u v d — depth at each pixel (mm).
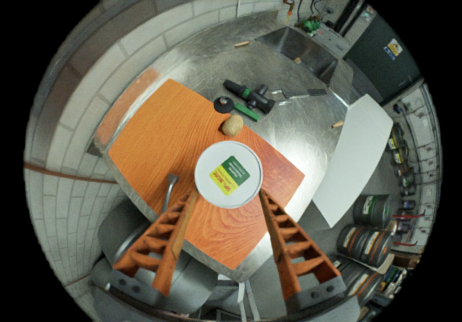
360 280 454
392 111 1040
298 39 507
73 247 199
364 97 654
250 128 341
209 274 432
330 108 372
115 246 305
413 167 905
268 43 506
